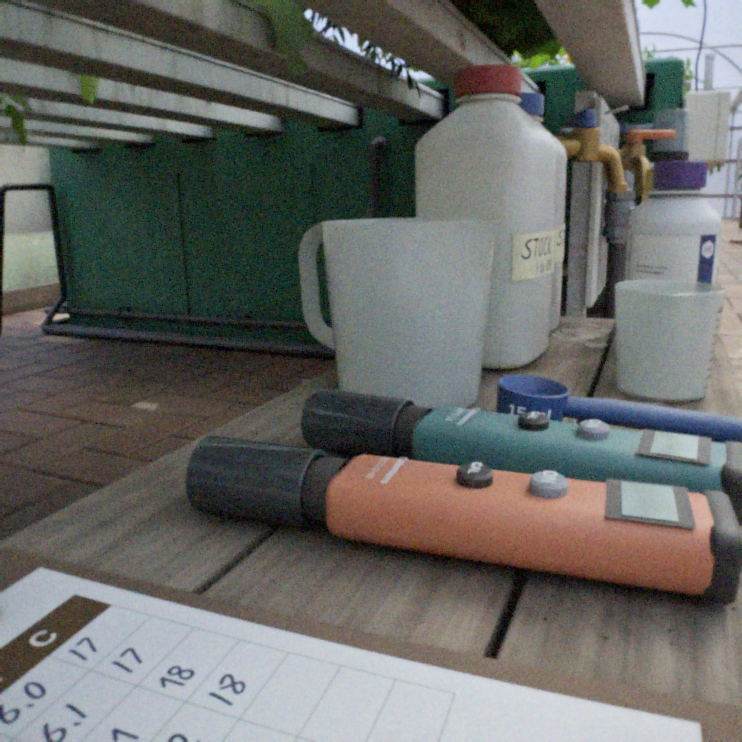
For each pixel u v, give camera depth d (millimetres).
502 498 192
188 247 2025
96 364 1753
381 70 1257
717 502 184
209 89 1163
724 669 151
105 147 2072
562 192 515
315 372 1611
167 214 2023
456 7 954
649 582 176
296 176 1803
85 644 159
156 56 1025
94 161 2105
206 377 1586
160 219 2046
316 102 1506
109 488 262
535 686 145
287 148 1800
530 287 418
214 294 2025
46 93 1140
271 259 1907
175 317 2074
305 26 863
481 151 397
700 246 410
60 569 196
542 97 524
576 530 180
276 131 1791
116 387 1520
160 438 1178
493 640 173
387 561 205
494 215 403
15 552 206
